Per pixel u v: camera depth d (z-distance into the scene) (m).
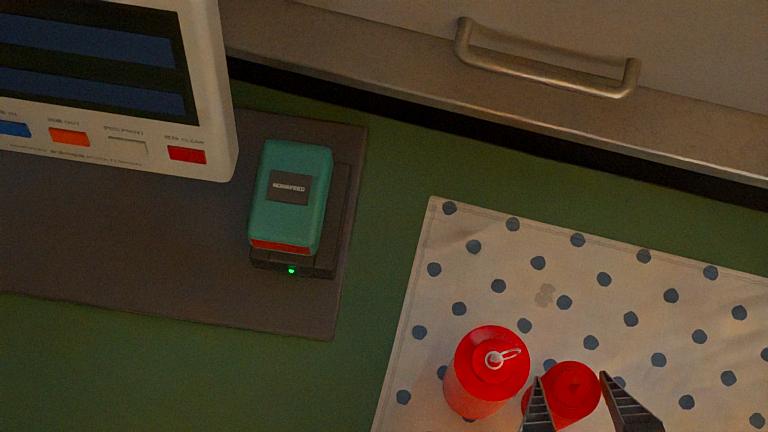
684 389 1.217
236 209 1.242
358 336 1.228
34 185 1.246
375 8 1.218
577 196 1.275
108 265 1.223
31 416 1.200
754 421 1.209
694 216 1.270
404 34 1.249
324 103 1.301
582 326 1.234
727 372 1.222
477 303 1.239
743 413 1.211
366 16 1.243
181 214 1.239
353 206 1.245
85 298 1.213
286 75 1.624
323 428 1.201
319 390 1.211
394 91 1.241
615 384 1.040
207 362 1.218
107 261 1.224
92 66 0.917
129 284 1.217
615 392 1.028
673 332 1.233
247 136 1.265
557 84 1.166
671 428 1.205
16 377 1.211
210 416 1.202
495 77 1.237
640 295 1.244
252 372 1.216
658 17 1.080
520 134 1.608
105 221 1.236
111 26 0.864
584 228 1.265
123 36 0.872
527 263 1.252
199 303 1.213
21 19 0.872
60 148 1.051
